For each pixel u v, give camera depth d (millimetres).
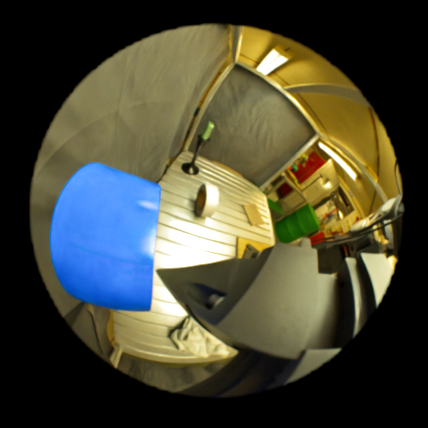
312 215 1394
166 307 191
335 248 109
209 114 404
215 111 389
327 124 615
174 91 125
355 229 73
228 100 334
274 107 310
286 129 393
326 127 703
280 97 254
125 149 130
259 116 373
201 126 463
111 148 89
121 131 92
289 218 1868
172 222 330
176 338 117
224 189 535
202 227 374
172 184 410
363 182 491
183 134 412
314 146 2028
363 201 670
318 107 476
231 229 429
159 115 158
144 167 245
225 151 576
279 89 208
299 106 242
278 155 542
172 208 354
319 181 1740
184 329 146
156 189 51
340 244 100
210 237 369
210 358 112
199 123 448
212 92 285
